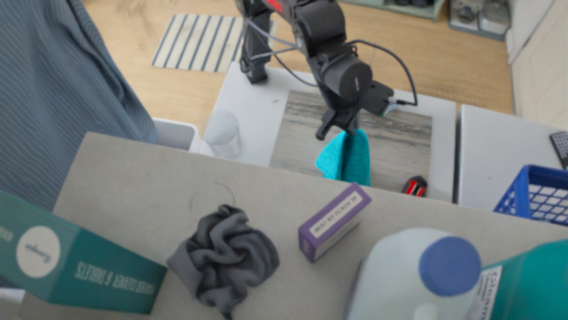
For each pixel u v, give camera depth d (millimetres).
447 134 996
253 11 702
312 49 550
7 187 498
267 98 1049
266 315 434
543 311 245
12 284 533
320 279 450
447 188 935
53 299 246
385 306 280
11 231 262
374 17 2460
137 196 496
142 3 2582
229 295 421
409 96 1045
